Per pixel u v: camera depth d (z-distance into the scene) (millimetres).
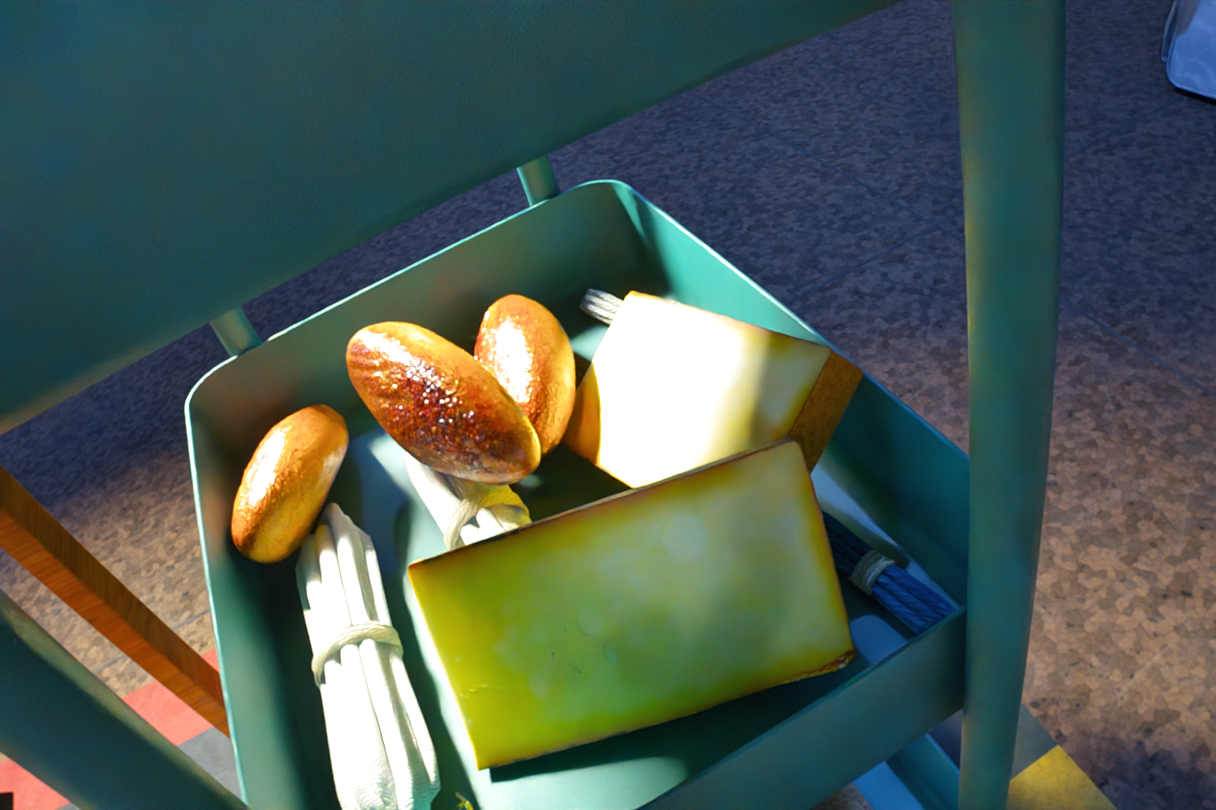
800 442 396
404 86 138
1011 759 353
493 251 605
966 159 184
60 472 1421
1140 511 855
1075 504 884
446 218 1686
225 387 570
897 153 1454
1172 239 1132
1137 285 1087
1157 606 778
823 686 381
